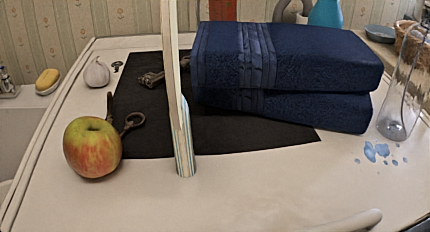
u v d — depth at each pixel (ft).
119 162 1.009
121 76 1.562
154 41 2.053
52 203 0.764
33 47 2.274
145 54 1.823
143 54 1.822
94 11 2.283
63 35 2.313
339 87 1.189
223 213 0.862
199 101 1.352
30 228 0.643
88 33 2.374
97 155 0.831
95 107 1.293
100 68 1.402
